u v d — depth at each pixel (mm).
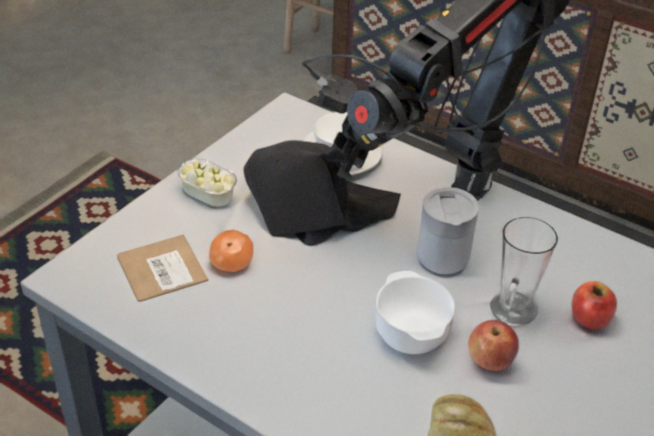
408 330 1375
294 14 3636
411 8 2747
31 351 2319
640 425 1263
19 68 3296
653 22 2337
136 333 1365
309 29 3552
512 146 2793
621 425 1262
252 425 1247
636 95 2480
